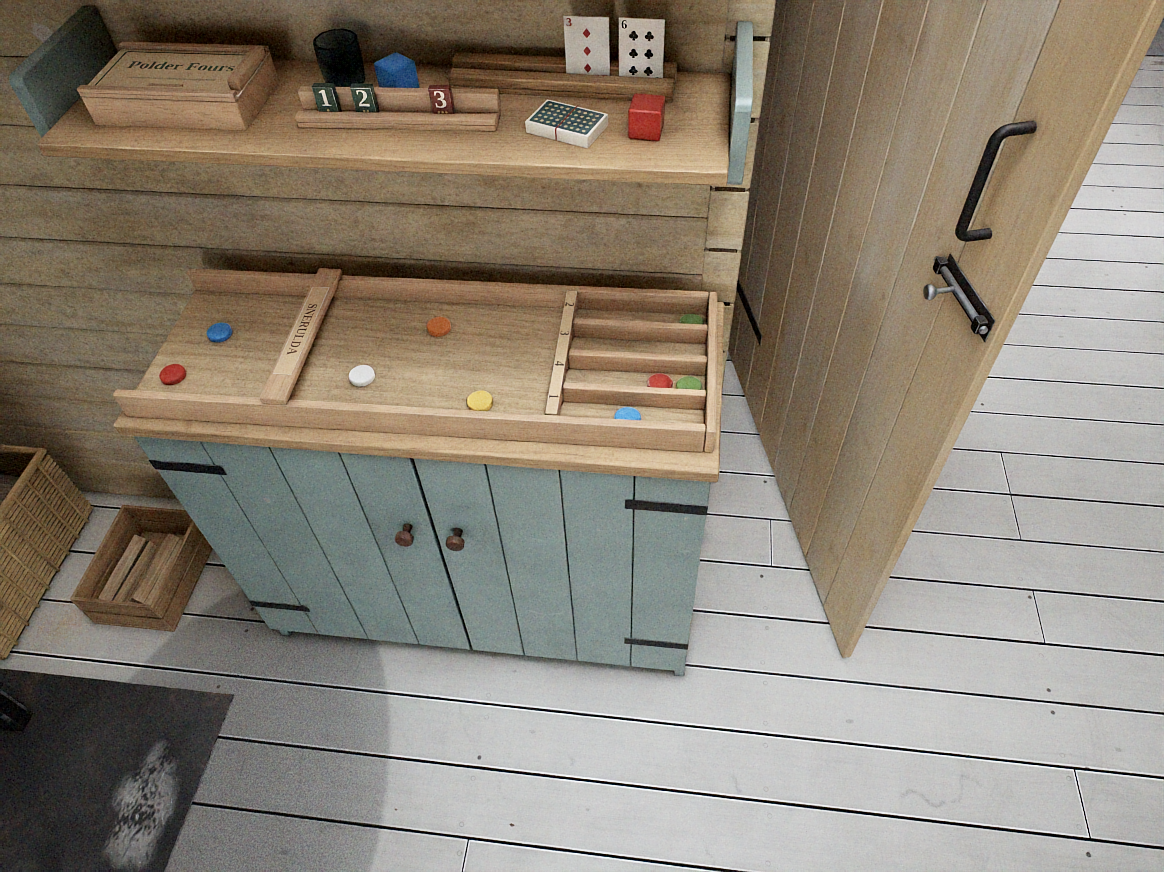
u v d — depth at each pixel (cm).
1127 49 81.9
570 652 180.4
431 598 168.9
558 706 184.4
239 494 147.1
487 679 188.9
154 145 108.6
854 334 156.0
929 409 131.6
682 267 142.3
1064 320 253.4
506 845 167.1
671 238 138.0
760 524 211.9
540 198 135.1
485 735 181.0
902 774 173.0
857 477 164.3
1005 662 187.2
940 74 115.1
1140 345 246.0
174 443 137.3
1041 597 196.8
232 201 143.3
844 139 148.3
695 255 140.1
